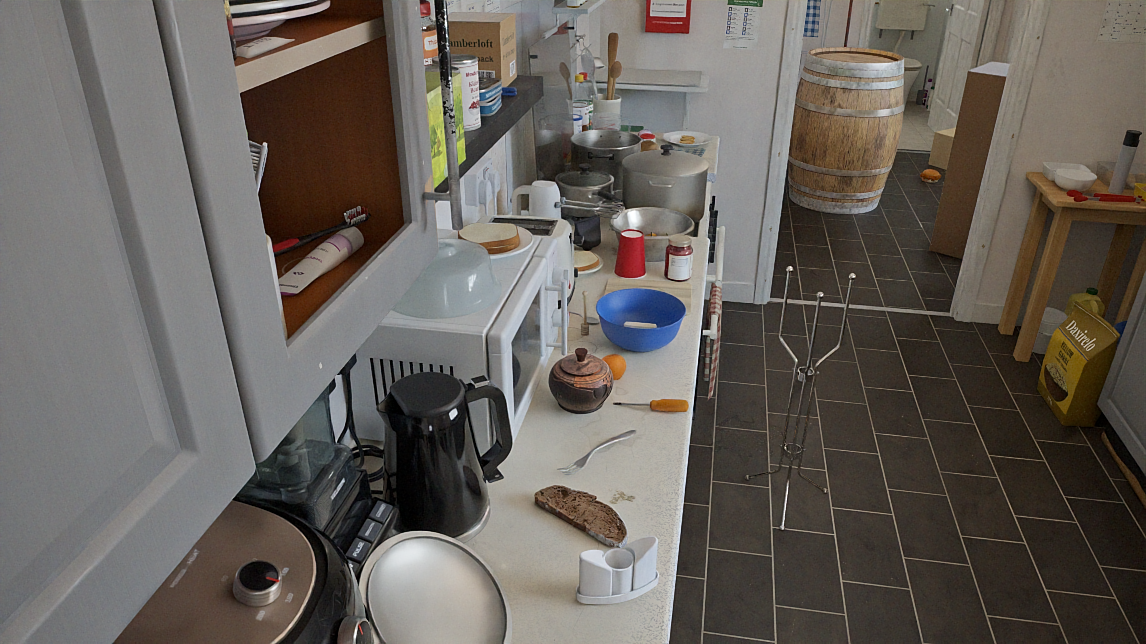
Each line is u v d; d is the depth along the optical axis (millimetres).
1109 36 3214
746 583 2404
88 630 417
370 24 758
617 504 1349
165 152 446
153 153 436
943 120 6760
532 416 1574
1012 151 3479
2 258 347
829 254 4605
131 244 432
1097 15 3189
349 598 854
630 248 2100
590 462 1448
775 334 3766
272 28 678
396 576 1081
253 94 856
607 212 2226
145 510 457
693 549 2529
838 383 3391
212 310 503
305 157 880
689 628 2255
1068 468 2884
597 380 1543
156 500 466
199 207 490
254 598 778
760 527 2618
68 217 382
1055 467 2889
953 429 3098
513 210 2306
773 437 3053
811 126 4997
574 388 1534
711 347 3657
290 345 615
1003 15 5865
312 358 640
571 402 1548
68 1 373
